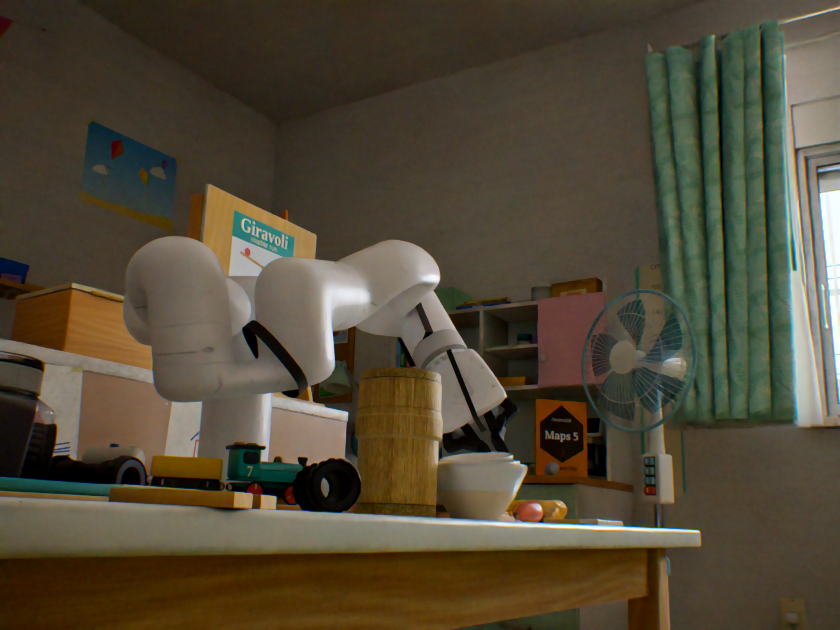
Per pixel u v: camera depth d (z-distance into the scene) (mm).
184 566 478
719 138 3001
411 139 4160
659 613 1159
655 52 3157
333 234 4295
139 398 1346
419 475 803
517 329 3576
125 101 3804
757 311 2694
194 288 863
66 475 742
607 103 3620
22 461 640
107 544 375
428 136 4107
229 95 4392
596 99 3653
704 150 2904
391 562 650
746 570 2915
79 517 365
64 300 1362
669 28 3543
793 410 2604
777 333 2665
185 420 1422
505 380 3333
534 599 857
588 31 3727
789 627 2798
